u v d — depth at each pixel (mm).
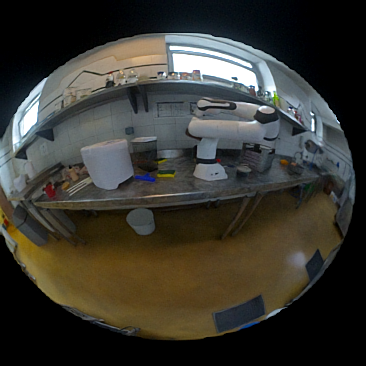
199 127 435
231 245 999
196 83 433
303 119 680
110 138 900
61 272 423
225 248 978
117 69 372
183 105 786
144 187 595
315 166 1008
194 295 517
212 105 439
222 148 1084
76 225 1229
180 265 851
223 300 399
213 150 558
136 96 652
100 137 869
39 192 1068
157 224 1367
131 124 852
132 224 1072
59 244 817
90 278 550
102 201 495
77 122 686
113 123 809
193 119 619
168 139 999
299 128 722
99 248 962
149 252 996
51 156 809
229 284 567
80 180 740
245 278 578
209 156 575
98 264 758
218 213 1485
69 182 725
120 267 786
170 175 692
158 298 492
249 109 334
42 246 608
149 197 511
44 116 401
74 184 681
